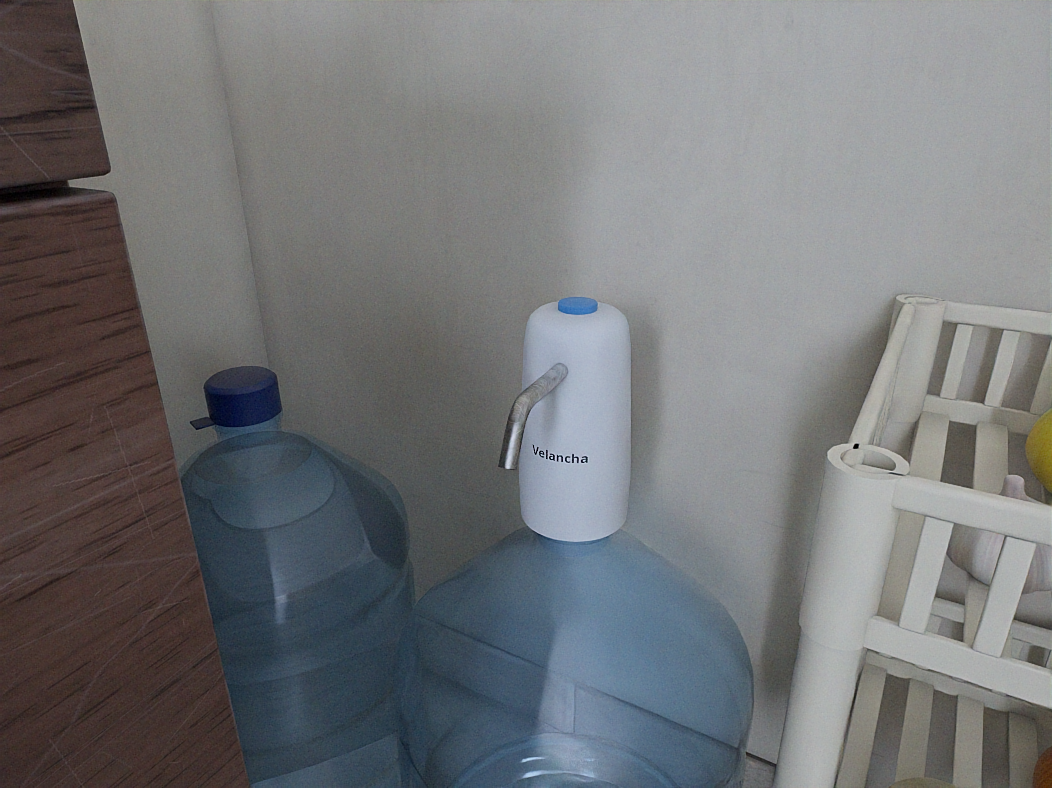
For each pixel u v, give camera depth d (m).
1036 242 0.492
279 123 0.796
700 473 0.685
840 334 0.577
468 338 0.768
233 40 0.787
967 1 0.466
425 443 0.856
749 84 0.547
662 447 0.696
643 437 0.702
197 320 0.848
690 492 0.697
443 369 0.801
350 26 0.706
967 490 0.278
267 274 0.892
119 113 0.726
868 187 0.531
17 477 0.148
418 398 0.836
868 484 0.288
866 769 0.531
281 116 0.791
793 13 0.516
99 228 0.153
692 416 0.668
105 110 0.714
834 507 0.300
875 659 0.620
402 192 0.745
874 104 0.511
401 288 0.791
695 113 0.574
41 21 0.136
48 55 0.138
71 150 0.145
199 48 0.785
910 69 0.494
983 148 0.489
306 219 0.826
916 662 0.311
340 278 0.832
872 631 0.316
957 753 0.542
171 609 0.187
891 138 0.513
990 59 0.470
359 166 0.761
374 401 0.875
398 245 0.772
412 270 0.774
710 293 0.619
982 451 0.474
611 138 0.615
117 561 0.171
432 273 0.762
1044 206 0.483
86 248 0.151
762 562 0.685
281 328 0.914
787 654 0.707
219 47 0.801
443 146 0.701
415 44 0.677
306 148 0.789
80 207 0.149
